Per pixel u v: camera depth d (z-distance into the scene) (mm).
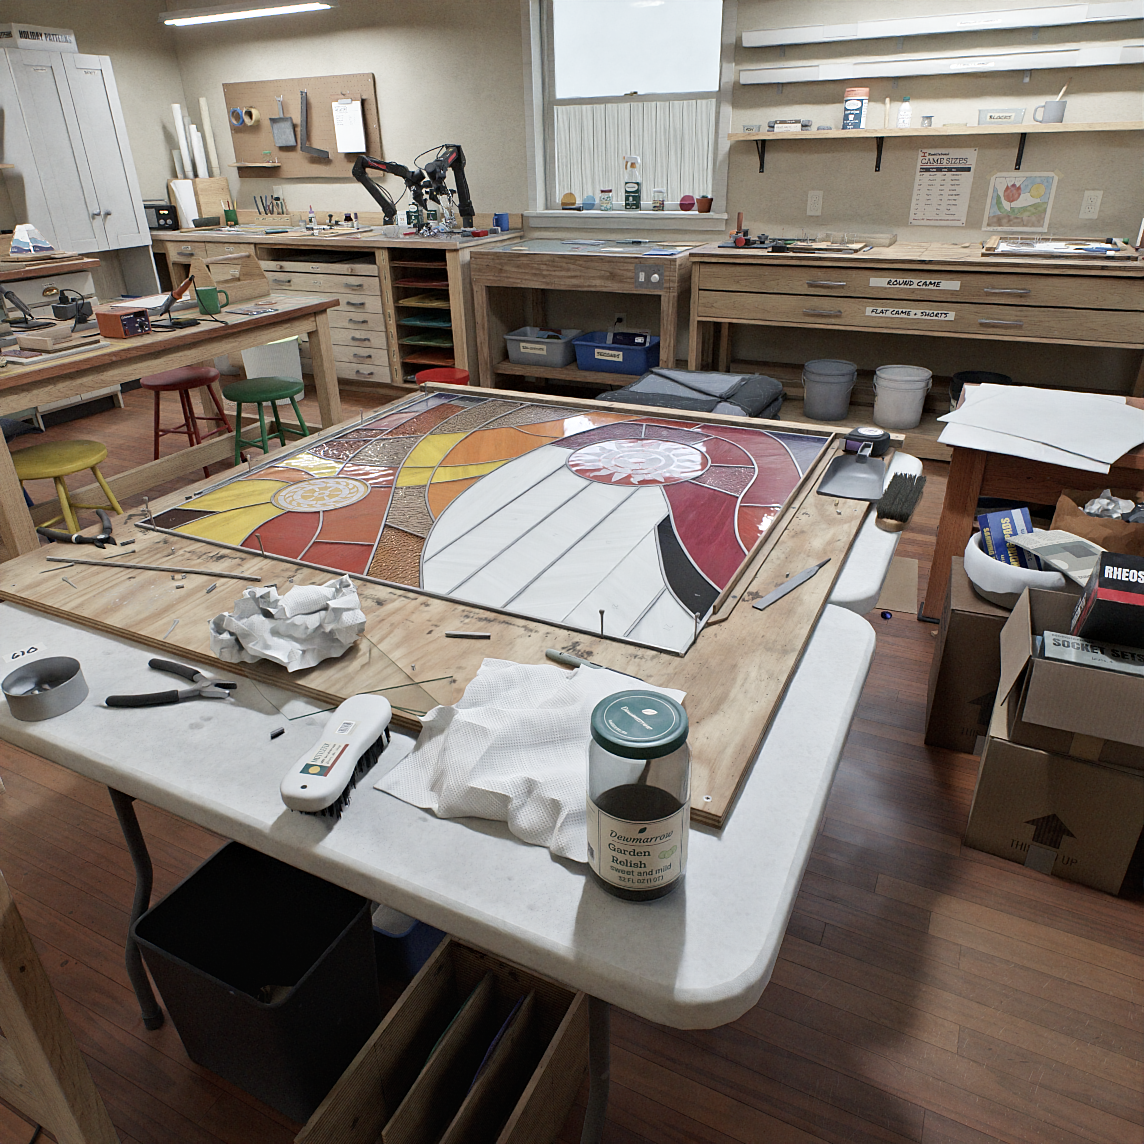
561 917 738
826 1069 1360
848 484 1582
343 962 1277
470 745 889
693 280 4007
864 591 1254
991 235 3933
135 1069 1388
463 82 4770
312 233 4999
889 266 3569
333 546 1385
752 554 1294
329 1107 1134
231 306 3469
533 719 911
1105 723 1521
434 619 1171
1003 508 2543
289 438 3949
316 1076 1278
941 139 3868
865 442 1683
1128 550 2023
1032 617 1811
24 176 4680
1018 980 1494
